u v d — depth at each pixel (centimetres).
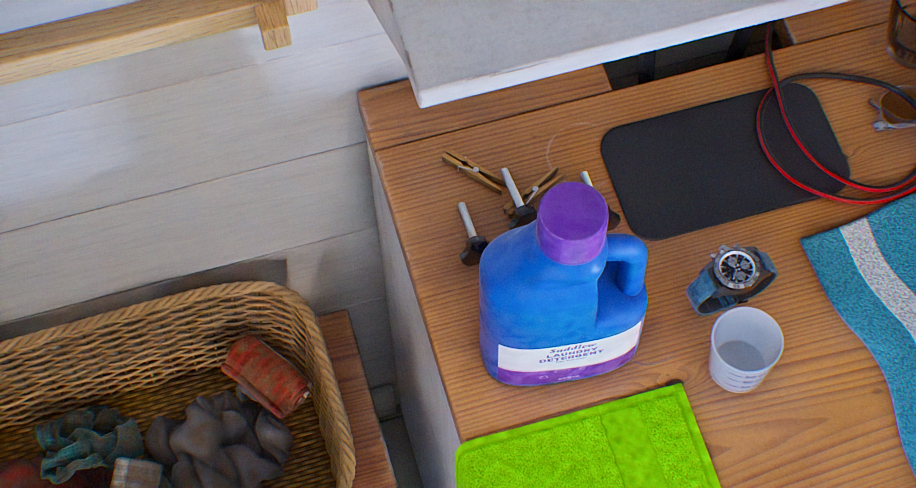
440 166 158.5
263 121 163.2
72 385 192.0
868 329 149.2
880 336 148.9
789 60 163.9
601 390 147.5
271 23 136.9
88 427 189.8
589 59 111.2
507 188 157.3
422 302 151.8
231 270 189.6
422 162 158.7
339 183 178.8
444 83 109.1
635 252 132.8
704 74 163.2
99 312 189.5
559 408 146.7
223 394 191.2
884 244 153.5
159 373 198.8
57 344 183.3
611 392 147.4
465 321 150.8
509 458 144.1
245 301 186.7
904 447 144.4
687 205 155.8
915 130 159.9
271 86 158.1
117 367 204.1
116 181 165.3
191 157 165.3
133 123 156.9
